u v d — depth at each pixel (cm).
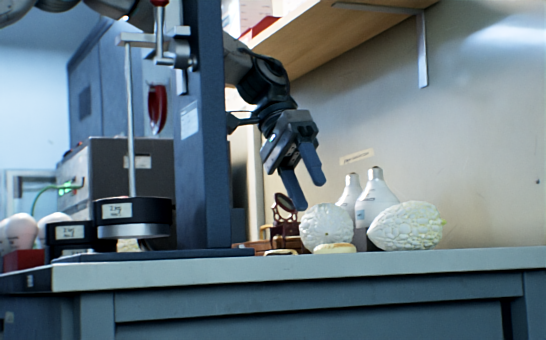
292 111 140.9
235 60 144.2
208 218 117.7
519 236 143.5
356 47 193.2
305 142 139.8
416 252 123.4
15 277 130.6
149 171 241.3
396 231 138.5
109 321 108.2
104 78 576.8
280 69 148.6
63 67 692.5
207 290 114.1
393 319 128.9
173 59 119.9
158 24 118.9
